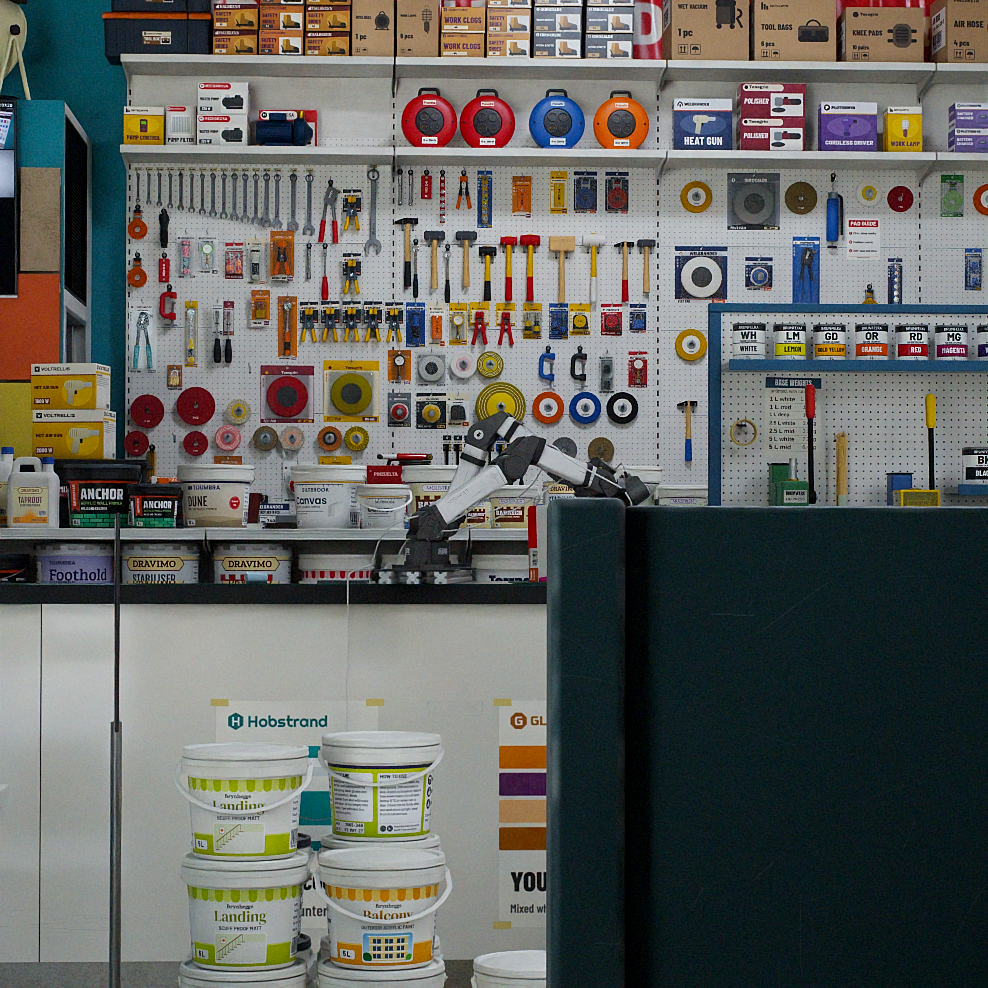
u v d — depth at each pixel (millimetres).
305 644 6277
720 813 676
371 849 4834
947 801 679
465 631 6296
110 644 6253
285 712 6270
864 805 678
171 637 6261
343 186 11927
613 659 670
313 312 11899
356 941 4636
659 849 675
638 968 674
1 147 10705
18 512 9643
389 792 4931
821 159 11732
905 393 8579
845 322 8575
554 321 11926
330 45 11610
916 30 11733
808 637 679
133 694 6253
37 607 6247
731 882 676
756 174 12015
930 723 680
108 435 10199
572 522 670
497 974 4655
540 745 6298
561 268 11919
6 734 6236
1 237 10722
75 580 9609
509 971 4643
